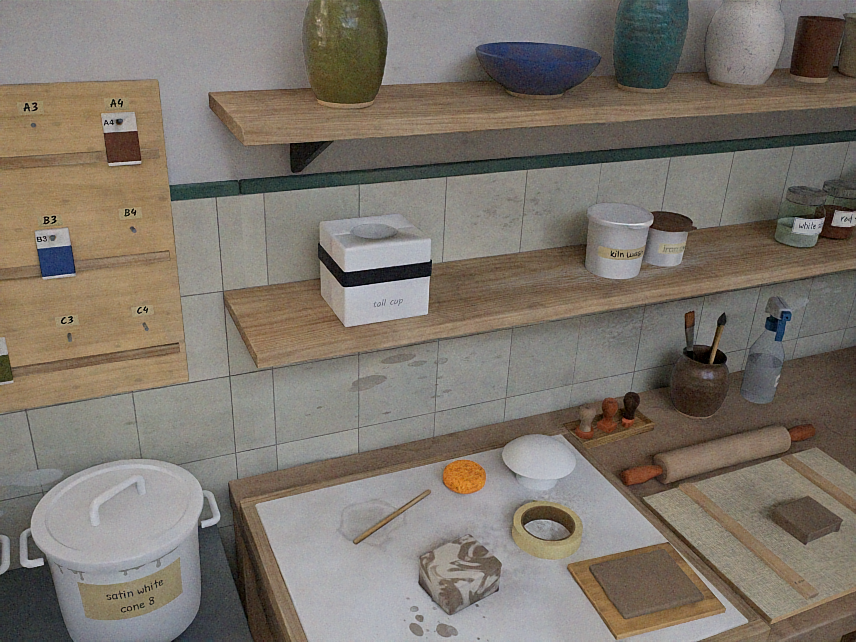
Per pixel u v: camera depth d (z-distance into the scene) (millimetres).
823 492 1430
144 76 1117
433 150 1336
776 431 1524
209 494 1253
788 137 1618
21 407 1218
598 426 1591
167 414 1335
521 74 1140
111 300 1205
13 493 1285
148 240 1190
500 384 1593
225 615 1251
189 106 1156
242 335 1184
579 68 1139
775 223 1679
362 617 1107
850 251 1551
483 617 1115
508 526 1283
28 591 1279
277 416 1420
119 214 1158
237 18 1133
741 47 1290
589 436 1558
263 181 1232
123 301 1213
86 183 1123
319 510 1299
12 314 1157
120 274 1194
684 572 1182
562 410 1656
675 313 1703
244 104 1088
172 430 1350
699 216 1616
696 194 1589
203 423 1368
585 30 1354
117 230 1166
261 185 1233
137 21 1085
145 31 1094
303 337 1157
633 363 1715
